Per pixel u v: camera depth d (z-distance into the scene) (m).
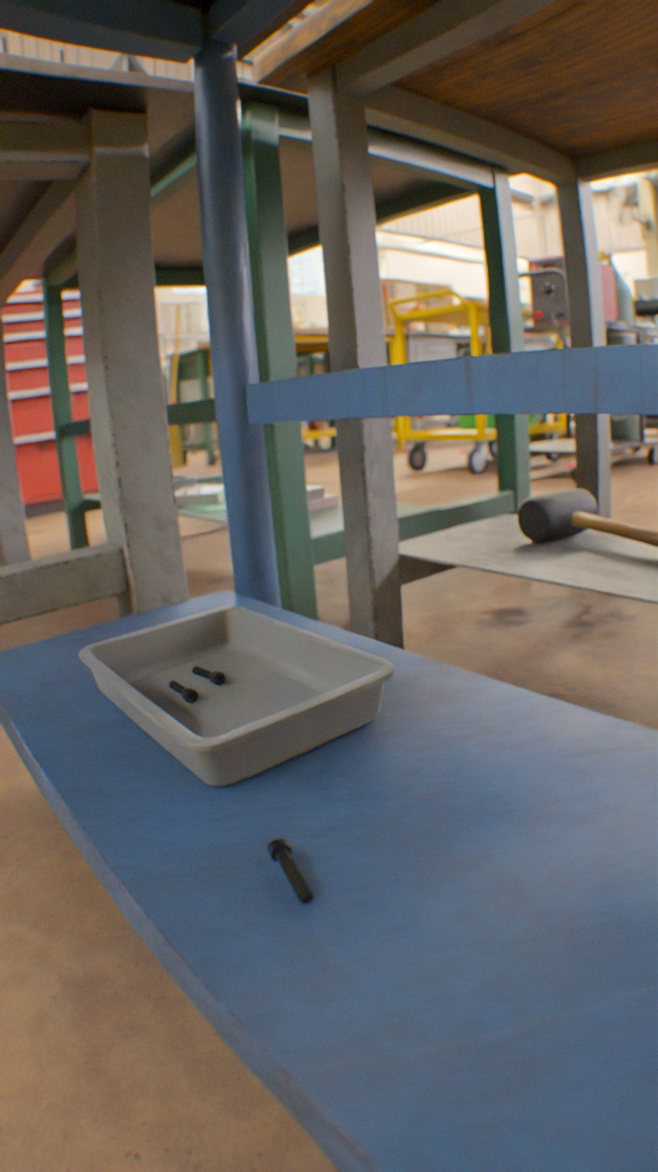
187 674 0.479
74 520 1.761
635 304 2.818
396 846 0.276
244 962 0.213
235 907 0.244
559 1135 0.135
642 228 7.791
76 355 2.671
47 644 0.576
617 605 1.036
